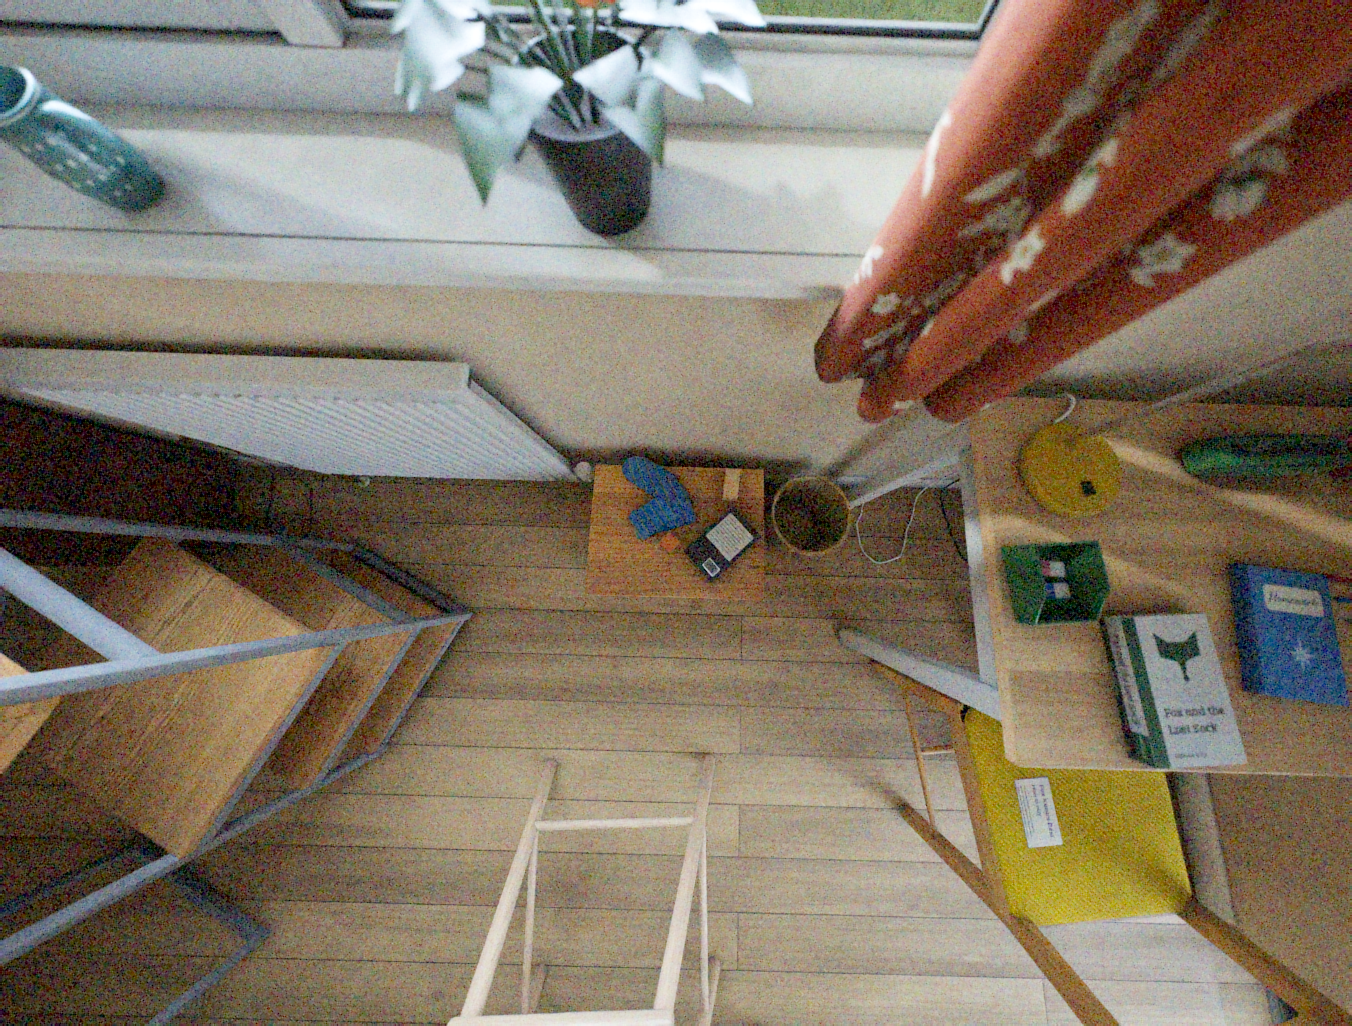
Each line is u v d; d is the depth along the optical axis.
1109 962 1.077
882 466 1.157
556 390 0.733
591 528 0.998
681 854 1.116
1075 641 0.538
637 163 0.338
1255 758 0.511
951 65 0.385
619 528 0.998
